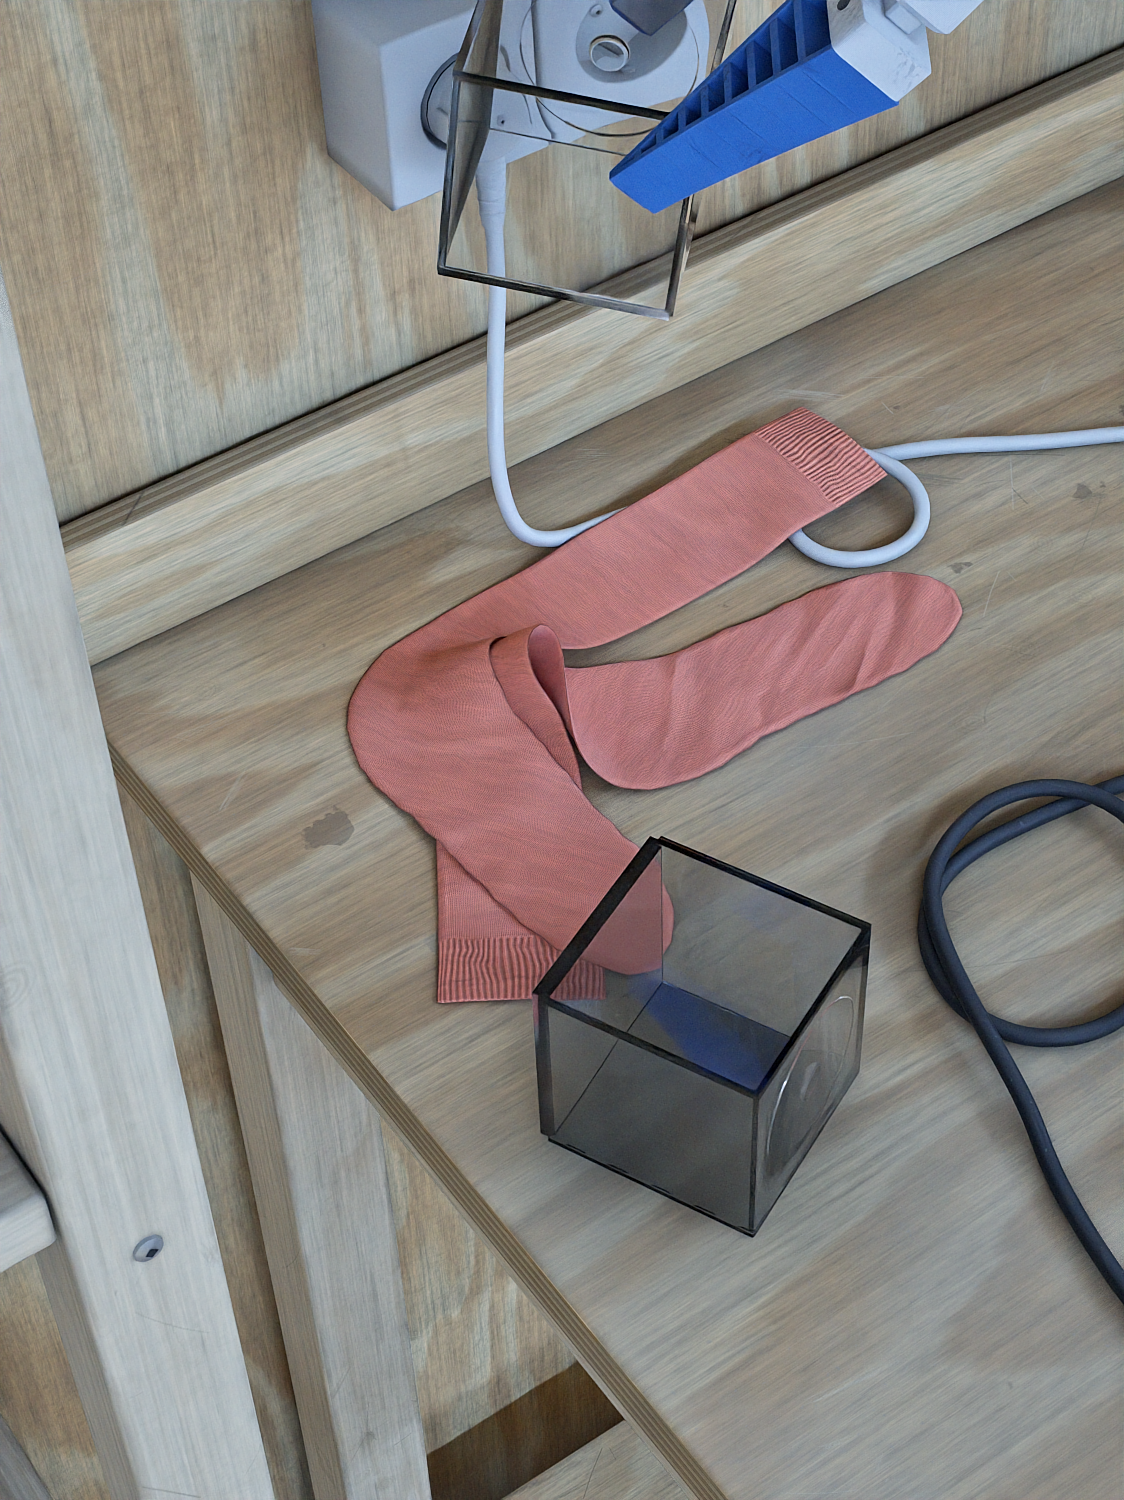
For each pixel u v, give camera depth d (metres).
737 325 1.149
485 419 1.092
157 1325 0.616
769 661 1.033
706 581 1.066
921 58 0.729
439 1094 0.901
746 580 1.068
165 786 1.001
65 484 1.010
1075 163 1.219
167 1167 0.582
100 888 0.515
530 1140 0.887
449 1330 1.571
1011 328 1.173
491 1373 1.633
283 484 1.047
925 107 1.168
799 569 1.072
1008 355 1.160
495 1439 1.689
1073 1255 0.850
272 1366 1.479
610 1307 0.843
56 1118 0.549
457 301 1.073
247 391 1.036
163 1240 0.597
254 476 1.035
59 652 0.471
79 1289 0.593
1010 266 1.203
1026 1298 0.840
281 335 1.029
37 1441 1.387
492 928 0.947
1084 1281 0.844
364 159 0.964
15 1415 1.361
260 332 1.022
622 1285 0.848
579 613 1.055
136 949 0.532
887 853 0.968
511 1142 0.887
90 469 1.013
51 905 0.509
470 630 1.049
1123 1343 0.828
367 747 1.009
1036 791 0.971
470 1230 1.516
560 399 1.111
